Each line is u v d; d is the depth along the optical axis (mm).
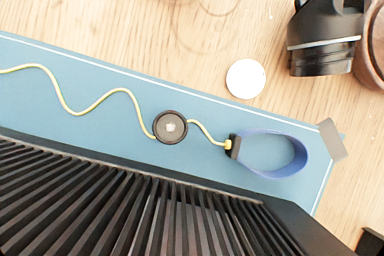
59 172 118
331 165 184
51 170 120
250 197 161
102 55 158
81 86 158
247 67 160
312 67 135
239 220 129
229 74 160
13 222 69
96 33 156
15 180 95
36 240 65
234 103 169
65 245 69
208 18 161
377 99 181
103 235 77
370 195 194
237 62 160
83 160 144
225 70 167
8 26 150
